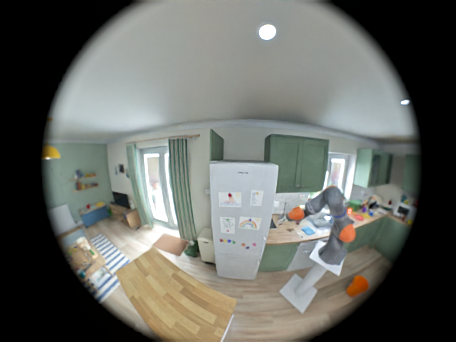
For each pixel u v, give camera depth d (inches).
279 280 35.32
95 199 56.90
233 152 56.70
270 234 40.59
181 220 64.92
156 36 6.55
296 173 41.71
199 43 9.93
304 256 35.42
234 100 31.17
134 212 69.88
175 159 55.83
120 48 5.39
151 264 20.19
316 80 15.22
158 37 6.85
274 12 4.31
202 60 13.93
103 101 15.90
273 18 5.21
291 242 34.06
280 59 12.60
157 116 39.88
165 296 11.84
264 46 10.40
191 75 18.00
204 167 59.95
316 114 32.52
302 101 26.01
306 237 34.54
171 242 61.96
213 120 52.44
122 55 6.85
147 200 80.00
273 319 14.85
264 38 8.74
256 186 30.54
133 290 9.46
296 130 50.55
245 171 30.37
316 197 24.79
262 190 30.47
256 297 27.52
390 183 28.97
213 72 17.74
